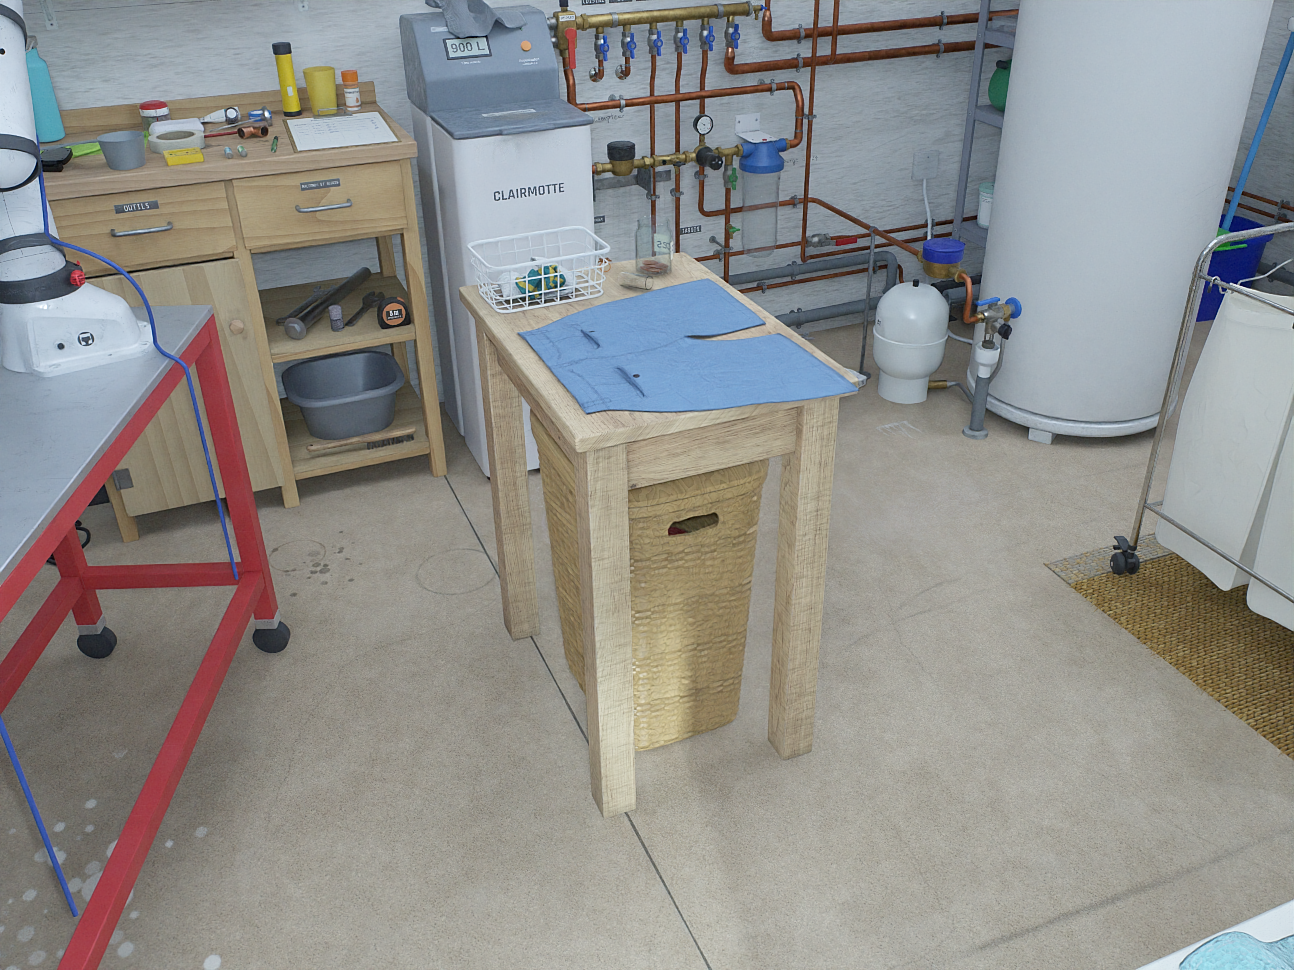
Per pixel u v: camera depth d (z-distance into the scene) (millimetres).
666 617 1891
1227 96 2564
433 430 2847
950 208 3669
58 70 2544
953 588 2461
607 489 1600
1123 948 1680
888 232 3576
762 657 2271
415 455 2862
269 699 2188
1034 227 2799
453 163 2482
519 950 1694
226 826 1913
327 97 2692
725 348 1752
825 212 3494
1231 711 2111
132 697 2200
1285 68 3344
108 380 1701
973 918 1729
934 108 3473
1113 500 2760
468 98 2626
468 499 2816
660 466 1643
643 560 1813
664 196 3260
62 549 2158
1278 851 1830
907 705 2142
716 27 3088
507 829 1897
